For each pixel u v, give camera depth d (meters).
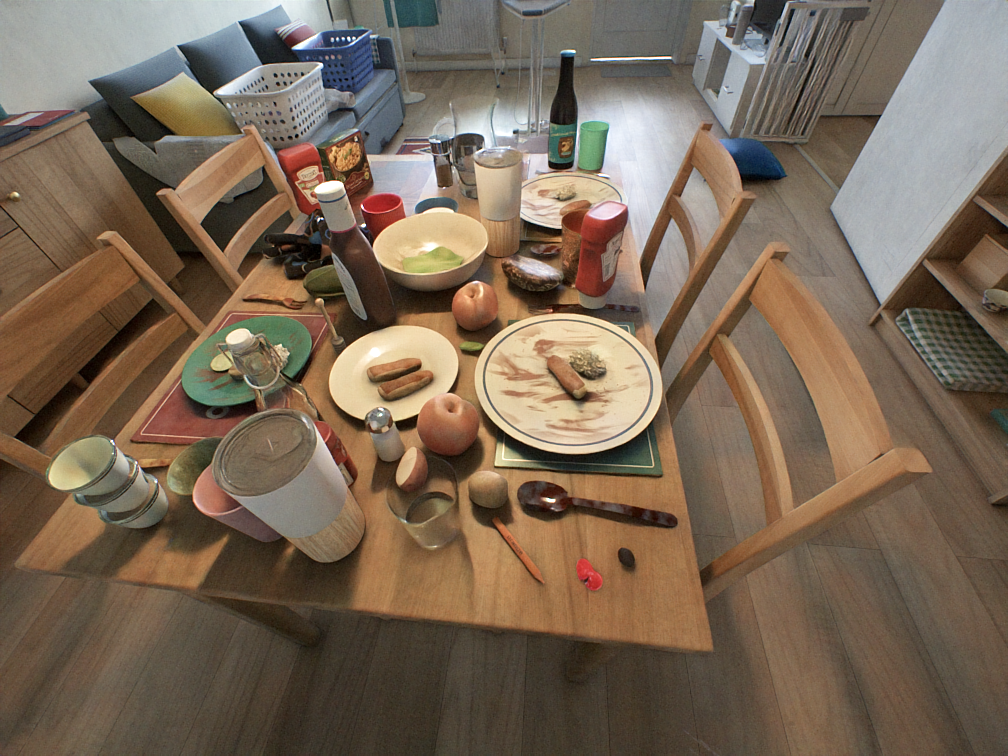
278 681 1.037
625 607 0.443
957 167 1.518
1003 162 1.258
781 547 0.541
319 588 0.470
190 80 2.077
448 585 0.465
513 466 0.554
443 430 0.523
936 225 1.576
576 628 0.432
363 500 0.537
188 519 0.531
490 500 0.493
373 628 1.105
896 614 1.066
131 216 1.777
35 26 1.736
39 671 1.072
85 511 0.544
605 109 3.616
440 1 3.900
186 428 0.620
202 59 2.289
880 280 1.845
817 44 2.495
